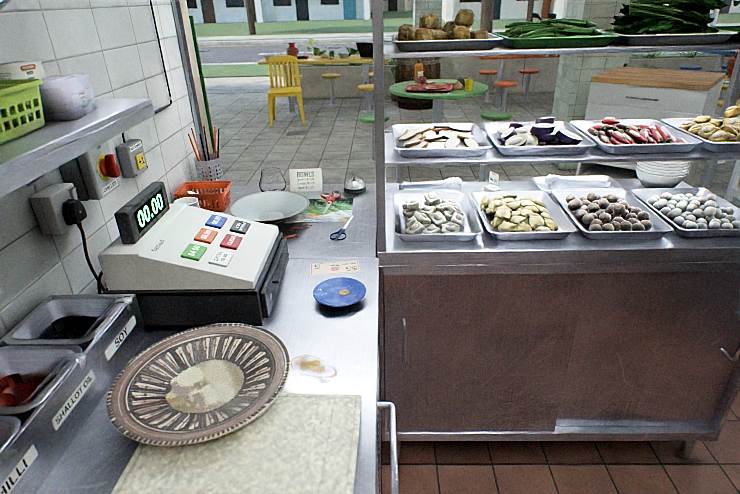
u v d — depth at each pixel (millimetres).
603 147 1270
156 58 1572
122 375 886
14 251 960
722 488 1655
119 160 1336
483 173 4319
